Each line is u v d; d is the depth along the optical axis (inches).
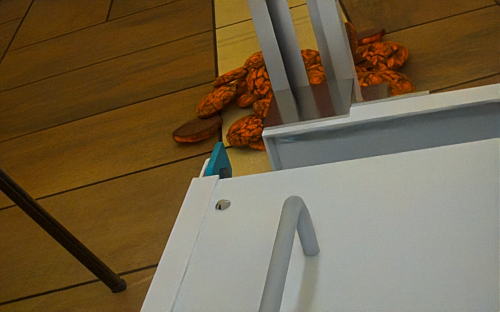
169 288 16.22
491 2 69.63
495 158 17.10
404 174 17.53
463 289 14.05
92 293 49.37
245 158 58.24
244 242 17.01
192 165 59.42
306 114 20.53
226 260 16.65
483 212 15.69
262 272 16.00
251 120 59.60
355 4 77.20
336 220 16.80
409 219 16.16
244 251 16.75
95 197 59.26
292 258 16.13
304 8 79.76
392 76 58.77
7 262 54.92
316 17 21.54
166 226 53.52
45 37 94.38
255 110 58.96
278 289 13.09
